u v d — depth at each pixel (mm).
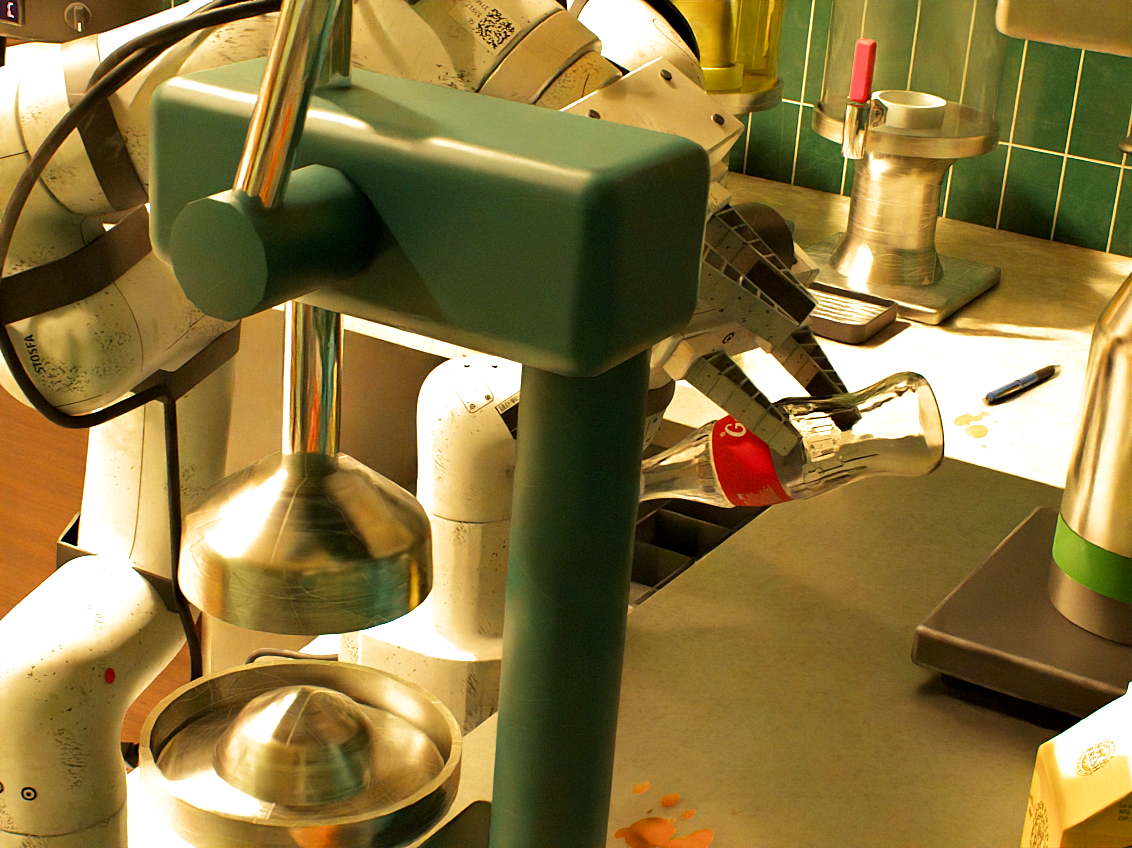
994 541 1529
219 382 1091
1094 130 2244
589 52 860
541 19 849
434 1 842
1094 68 2224
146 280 976
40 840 1050
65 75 895
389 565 745
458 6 841
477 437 1418
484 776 1173
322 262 645
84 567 1095
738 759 1211
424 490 1453
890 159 1997
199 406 1092
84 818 1055
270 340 2228
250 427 2237
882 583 1448
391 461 2511
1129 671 1265
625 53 1039
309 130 671
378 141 659
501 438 1420
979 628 1305
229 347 1080
